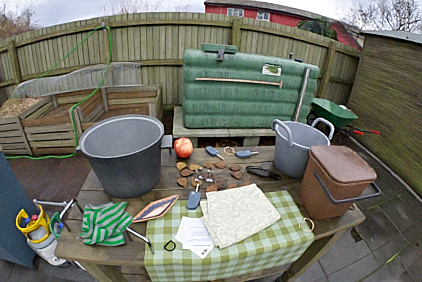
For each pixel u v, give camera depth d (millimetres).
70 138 1927
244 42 2685
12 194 743
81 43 2244
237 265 476
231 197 598
